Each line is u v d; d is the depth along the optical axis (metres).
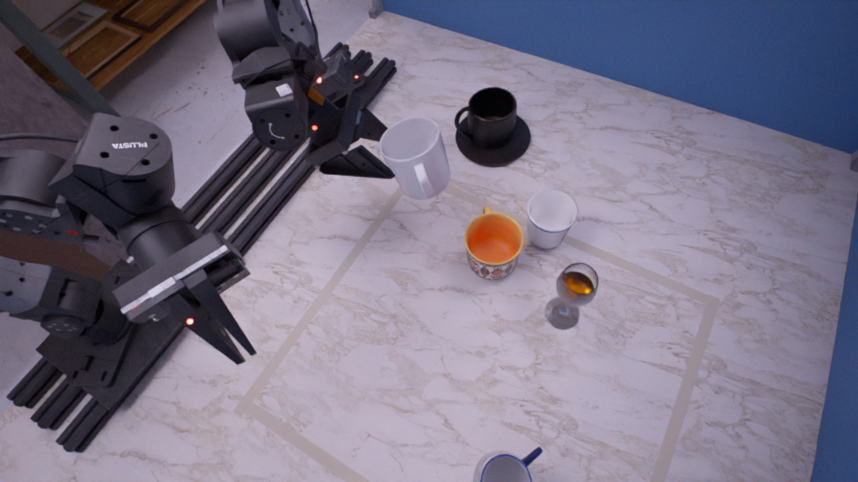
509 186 0.830
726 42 0.767
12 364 1.701
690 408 0.626
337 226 0.815
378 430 0.643
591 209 0.794
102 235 1.536
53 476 0.642
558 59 0.969
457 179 0.846
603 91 0.928
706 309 0.692
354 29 1.090
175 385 0.695
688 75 0.849
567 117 0.901
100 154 0.347
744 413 0.618
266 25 0.475
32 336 1.752
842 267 0.709
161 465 0.640
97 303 0.623
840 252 0.721
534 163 0.851
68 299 0.585
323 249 0.794
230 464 0.634
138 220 0.401
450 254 0.771
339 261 0.780
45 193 0.374
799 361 0.645
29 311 0.552
